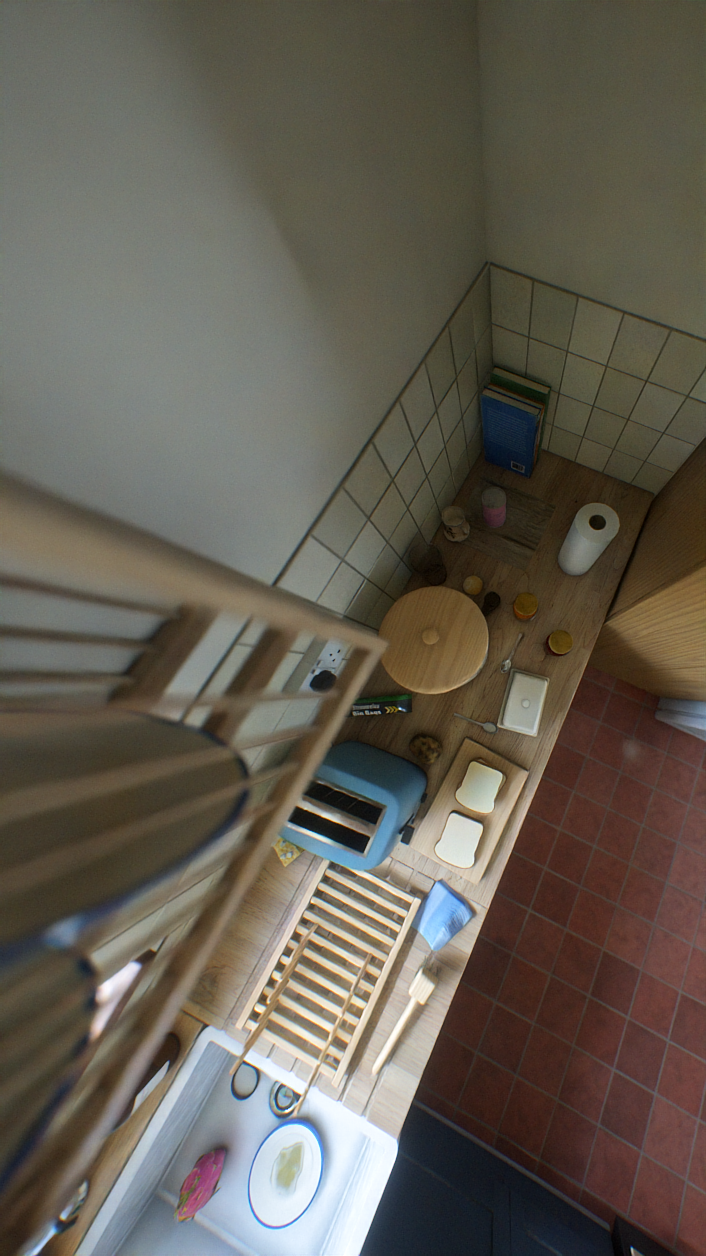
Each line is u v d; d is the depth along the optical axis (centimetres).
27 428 22.7
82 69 19.8
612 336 65.2
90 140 20.8
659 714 163.8
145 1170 68.4
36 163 19.6
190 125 24.0
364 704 78.8
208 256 27.3
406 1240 102.4
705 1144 134.0
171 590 13.4
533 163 49.7
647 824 160.1
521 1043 140.0
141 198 23.2
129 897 17.2
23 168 19.3
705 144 42.1
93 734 27.6
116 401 25.8
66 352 22.8
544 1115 135.0
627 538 96.0
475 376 77.4
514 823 78.0
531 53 41.9
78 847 15.9
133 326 25.1
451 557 93.7
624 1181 131.2
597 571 93.4
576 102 43.5
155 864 19.4
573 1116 135.1
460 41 40.5
